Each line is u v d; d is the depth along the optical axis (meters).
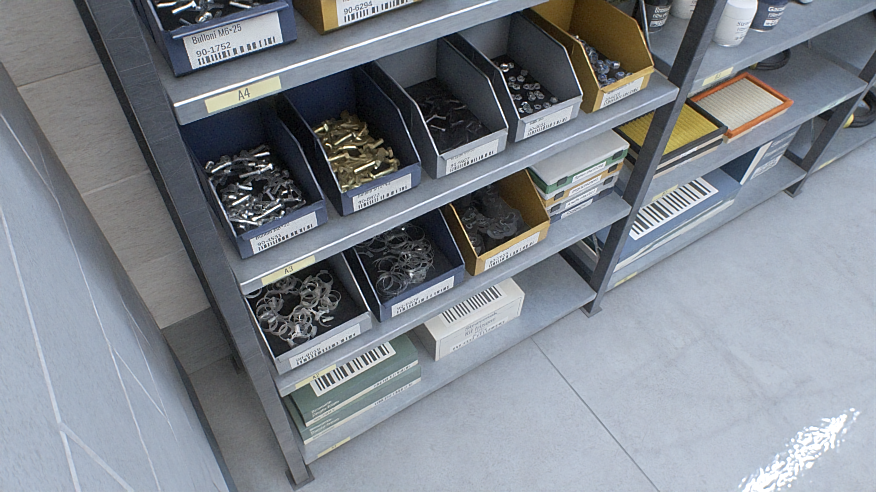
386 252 1.409
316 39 0.769
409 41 0.804
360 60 0.782
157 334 1.429
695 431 1.716
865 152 2.462
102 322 0.754
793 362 1.859
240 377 1.790
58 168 1.049
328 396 1.474
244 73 0.722
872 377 1.833
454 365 1.695
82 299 0.693
